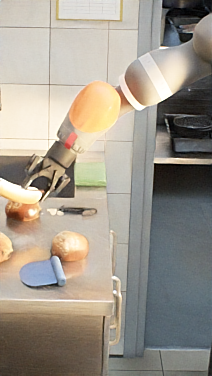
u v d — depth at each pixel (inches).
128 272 129.35
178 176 214.64
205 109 222.91
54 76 118.98
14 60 118.08
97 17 115.81
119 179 124.54
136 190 124.68
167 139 212.24
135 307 131.49
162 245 175.49
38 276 84.11
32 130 121.71
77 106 93.36
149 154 123.09
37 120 121.20
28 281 83.30
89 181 108.68
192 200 199.55
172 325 144.93
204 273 163.91
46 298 80.56
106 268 86.95
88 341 82.25
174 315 148.21
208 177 214.62
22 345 82.31
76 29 116.69
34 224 96.92
